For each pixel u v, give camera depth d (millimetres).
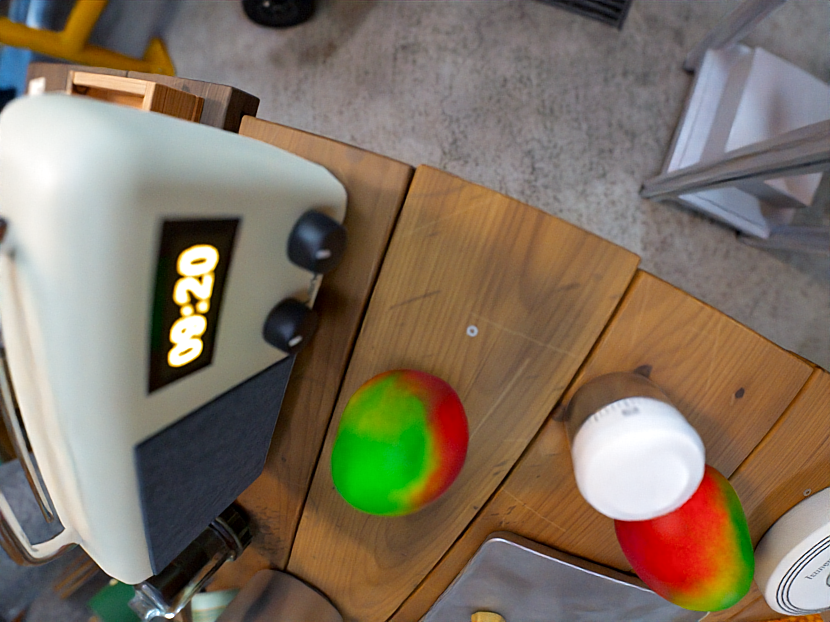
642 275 159
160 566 152
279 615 285
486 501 237
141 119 78
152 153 69
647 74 651
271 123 195
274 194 116
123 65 896
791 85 392
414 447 143
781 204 503
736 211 566
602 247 162
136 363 90
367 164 185
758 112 430
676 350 163
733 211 569
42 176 55
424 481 140
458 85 792
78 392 80
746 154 338
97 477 97
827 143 203
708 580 117
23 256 64
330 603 327
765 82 409
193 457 143
